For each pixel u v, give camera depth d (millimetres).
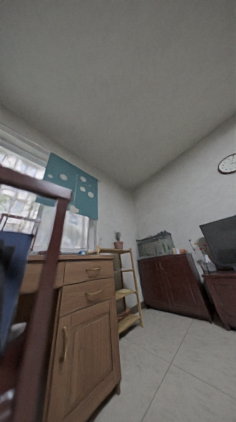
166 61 1081
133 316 1146
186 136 1756
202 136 1780
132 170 2275
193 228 1609
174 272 1360
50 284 240
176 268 1353
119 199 2316
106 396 533
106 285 702
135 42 973
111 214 1909
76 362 461
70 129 1517
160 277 1476
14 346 311
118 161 2049
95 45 967
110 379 522
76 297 553
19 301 745
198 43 1008
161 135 1705
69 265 588
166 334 951
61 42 939
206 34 971
